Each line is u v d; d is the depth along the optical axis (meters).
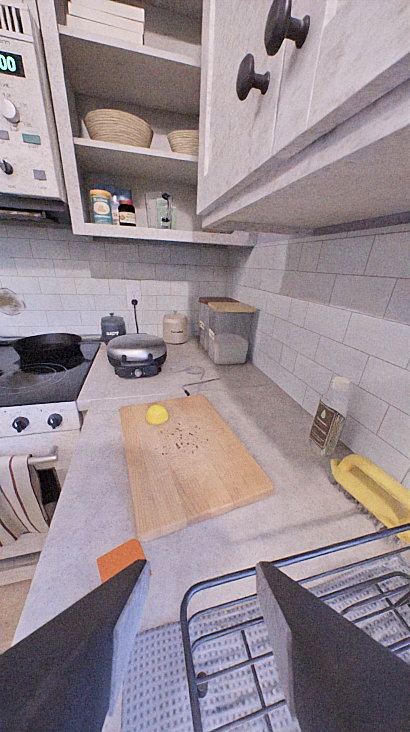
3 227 0.973
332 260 0.578
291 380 0.771
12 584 1.019
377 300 0.475
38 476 0.756
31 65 0.572
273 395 0.785
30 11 0.586
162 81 0.787
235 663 0.251
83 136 0.916
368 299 0.493
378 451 0.493
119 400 0.717
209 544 0.359
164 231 0.855
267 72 0.238
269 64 0.238
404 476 0.445
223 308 0.888
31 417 0.697
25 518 0.759
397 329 0.441
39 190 0.670
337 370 0.585
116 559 0.333
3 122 0.600
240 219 0.564
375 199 0.357
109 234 0.819
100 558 0.333
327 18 0.170
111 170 0.933
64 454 0.774
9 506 0.742
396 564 0.342
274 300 0.838
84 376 0.842
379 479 0.386
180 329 1.192
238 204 0.376
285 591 0.069
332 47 0.165
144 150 0.772
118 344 0.864
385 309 0.460
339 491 0.454
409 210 0.410
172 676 0.241
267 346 0.905
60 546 0.348
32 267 1.053
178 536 0.368
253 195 0.328
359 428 0.534
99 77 0.781
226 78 0.360
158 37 0.855
